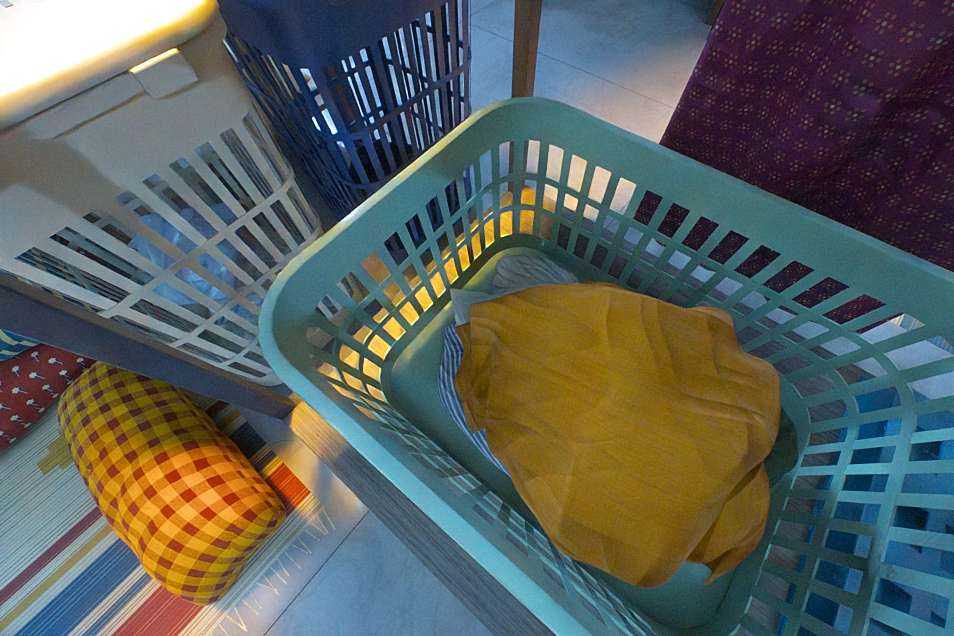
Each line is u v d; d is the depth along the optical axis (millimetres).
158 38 270
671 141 491
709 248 413
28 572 541
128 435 478
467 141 404
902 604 388
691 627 377
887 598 386
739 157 464
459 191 440
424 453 332
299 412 489
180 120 319
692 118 452
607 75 1103
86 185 294
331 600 526
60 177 279
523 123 432
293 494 587
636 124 999
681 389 291
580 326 325
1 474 603
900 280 321
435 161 380
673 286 482
